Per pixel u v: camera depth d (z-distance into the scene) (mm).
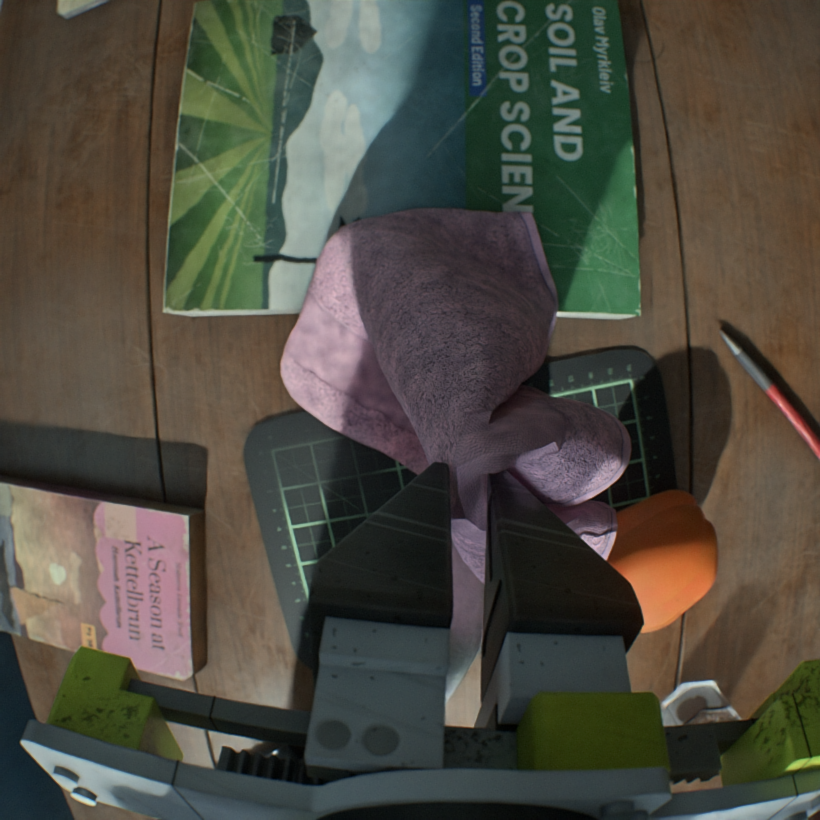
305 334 352
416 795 82
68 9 381
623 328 390
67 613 401
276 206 356
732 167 374
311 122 351
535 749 90
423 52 343
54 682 442
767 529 395
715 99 370
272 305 359
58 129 400
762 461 391
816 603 397
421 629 113
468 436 156
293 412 407
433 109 347
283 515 412
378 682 107
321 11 344
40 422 420
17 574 403
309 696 426
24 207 407
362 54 346
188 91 354
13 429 423
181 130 356
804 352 382
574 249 347
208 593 423
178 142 357
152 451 416
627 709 94
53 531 396
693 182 377
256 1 345
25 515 397
